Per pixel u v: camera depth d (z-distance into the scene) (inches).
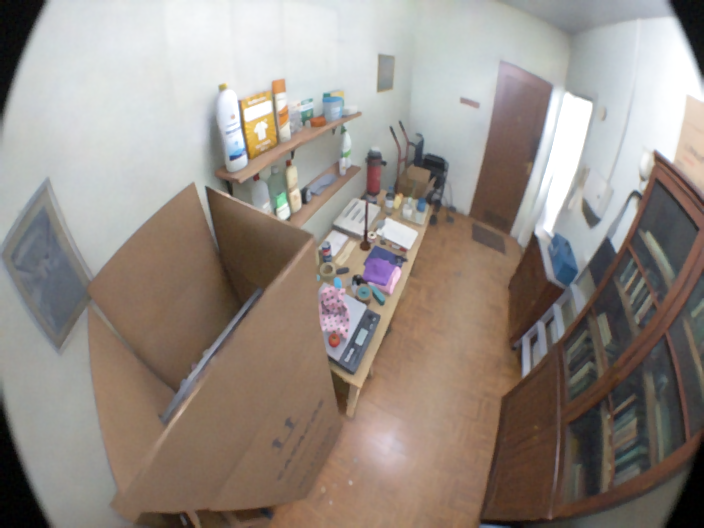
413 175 103.46
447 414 57.59
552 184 82.51
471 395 60.61
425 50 90.66
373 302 49.58
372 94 68.39
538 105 72.29
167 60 14.71
